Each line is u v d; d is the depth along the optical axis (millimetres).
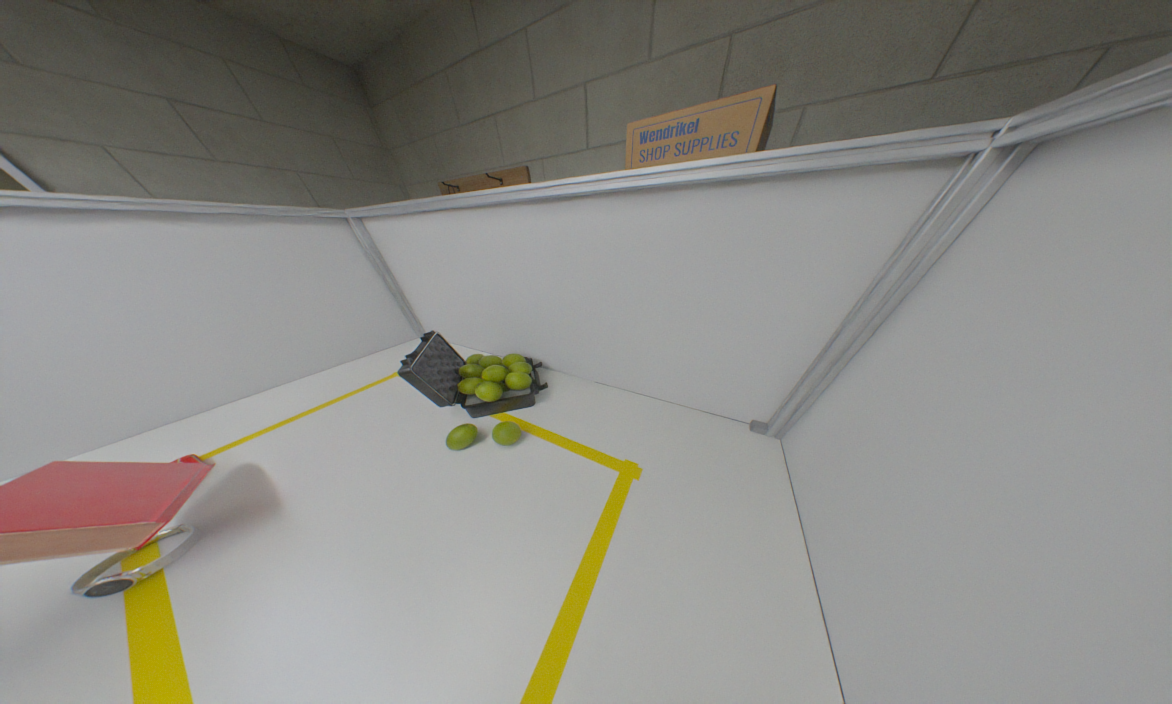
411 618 292
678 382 600
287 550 359
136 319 546
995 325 206
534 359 832
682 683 246
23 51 603
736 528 374
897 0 451
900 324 305
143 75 723
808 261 354
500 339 855
